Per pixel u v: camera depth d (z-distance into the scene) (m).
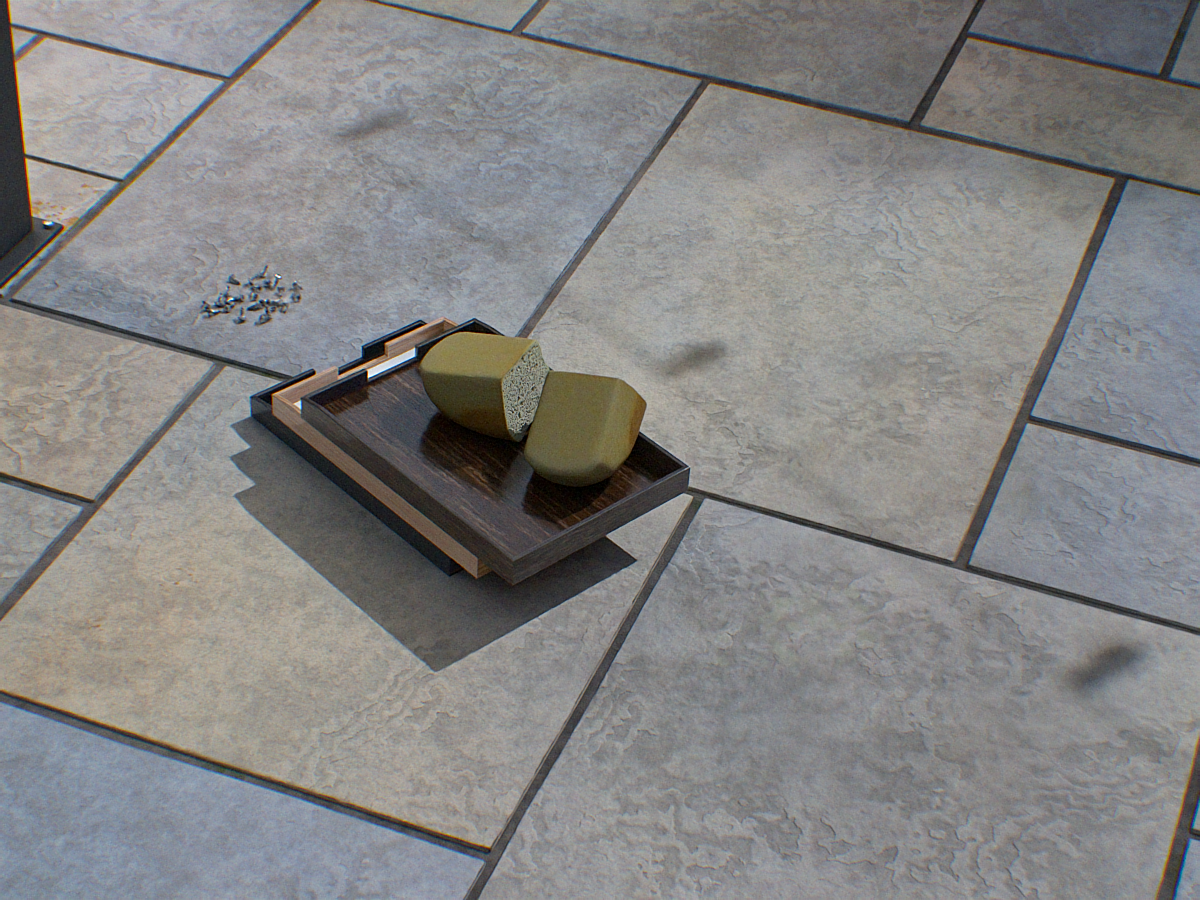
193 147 3.100
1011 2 3.522
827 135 3.203
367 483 2.520
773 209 3.054
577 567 2.497
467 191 3.050
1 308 2.803
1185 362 2.838
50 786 2.222
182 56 3.279
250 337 2.782
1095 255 3.016
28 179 3.019
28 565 2.456
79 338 2.765
